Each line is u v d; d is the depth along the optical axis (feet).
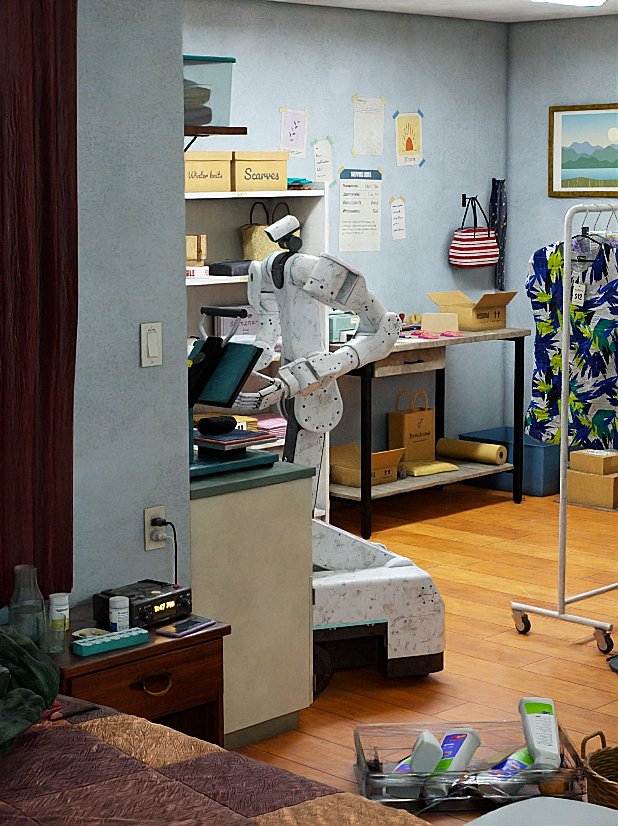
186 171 22.793
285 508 16.168
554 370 19.577
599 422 19.202
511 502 27.721
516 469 27.536
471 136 28.834
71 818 9.272
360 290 17.080
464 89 28.577
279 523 16.130
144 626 13.532
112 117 14.085
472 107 28.775
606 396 19.102
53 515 13.750
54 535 13.796
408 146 27.696
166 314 14.728
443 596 21.707
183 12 23.983
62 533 13.853
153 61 14.338
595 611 20.940
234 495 15.665
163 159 14.526
